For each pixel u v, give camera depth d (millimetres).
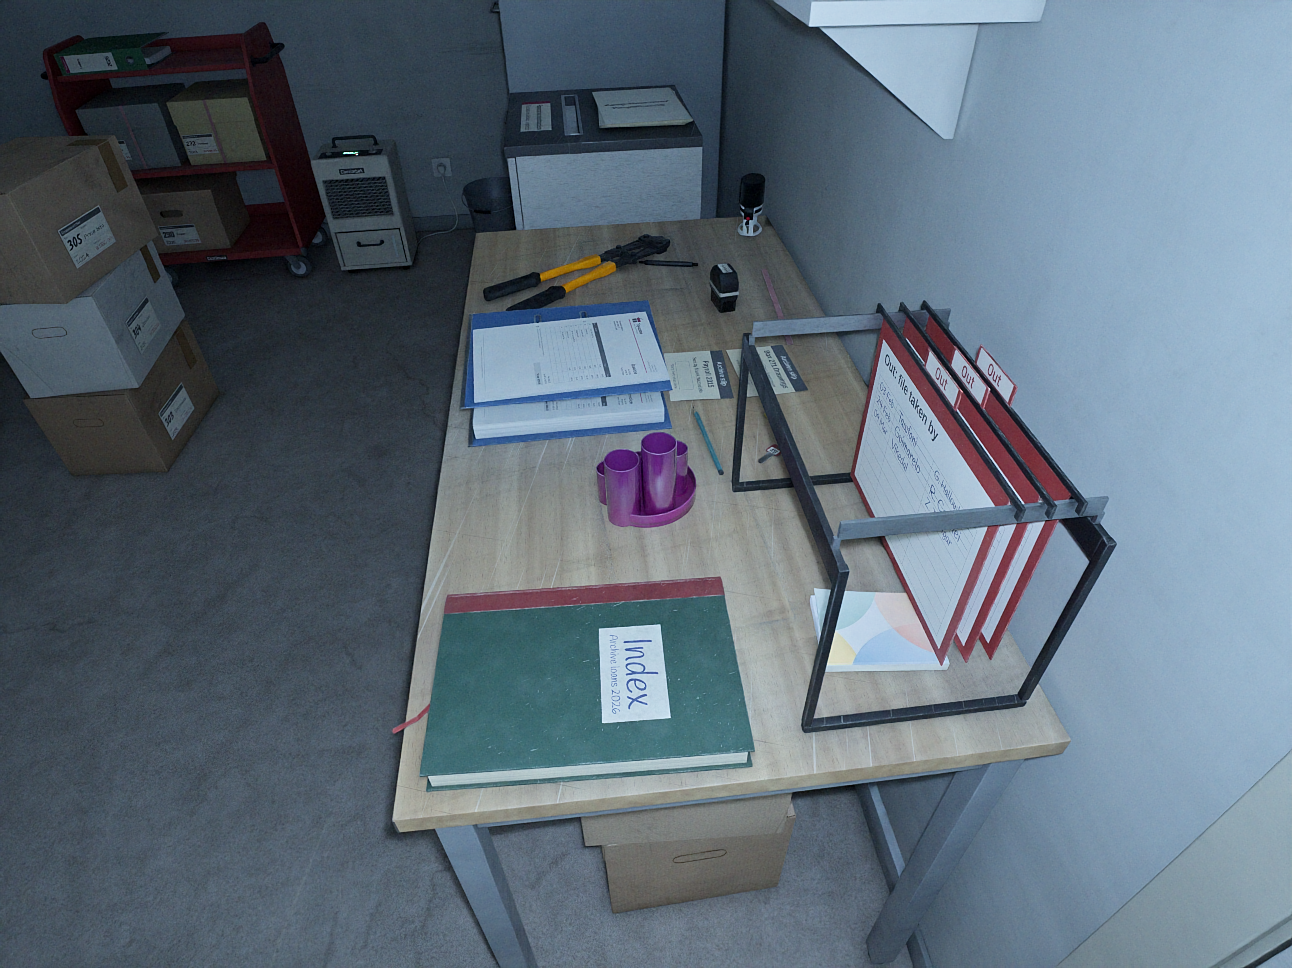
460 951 1312
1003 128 836
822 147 1435
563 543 1009
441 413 2524
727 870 1297
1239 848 569
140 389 2190
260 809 1510
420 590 1943
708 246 1698
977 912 1054
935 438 775
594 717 774
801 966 1286
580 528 1030
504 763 738
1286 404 520
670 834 1148
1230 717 590
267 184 3441
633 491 993
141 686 1732
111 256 2058
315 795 1532
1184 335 607
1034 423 830
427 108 3311
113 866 1423
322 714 1674
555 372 1176
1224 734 597
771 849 1265
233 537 2098
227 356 2825
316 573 1992
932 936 1218
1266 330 531
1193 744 631
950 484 751
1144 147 630
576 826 1479
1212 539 596
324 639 1830
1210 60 554
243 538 2095
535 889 1390
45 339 2009
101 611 1902
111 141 2028
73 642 1829
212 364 2784
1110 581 724
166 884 1399
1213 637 602
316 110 3263
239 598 1931
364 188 3084
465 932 1336
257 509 2183
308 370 2739
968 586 731
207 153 2945
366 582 1966
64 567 2020
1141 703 693
